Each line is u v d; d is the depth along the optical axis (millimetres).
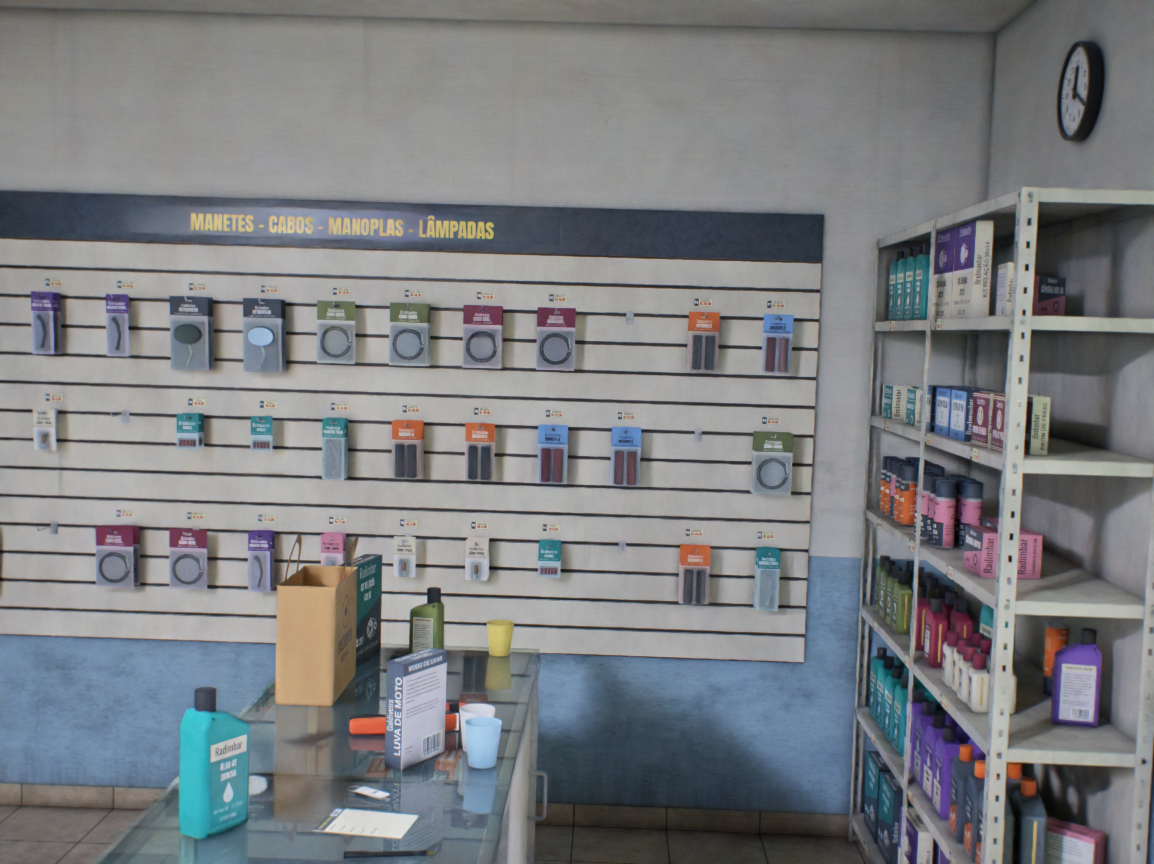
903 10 4352
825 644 4817
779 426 4742
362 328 4754
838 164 4685
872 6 4311
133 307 4770
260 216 4729
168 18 4707
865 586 4764
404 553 4723
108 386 4795
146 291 4764
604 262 4713
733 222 4688
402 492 4795
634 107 4688
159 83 4725
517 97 4696
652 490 4771
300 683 2963
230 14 4700
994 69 4638
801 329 4713
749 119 4681
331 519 4808
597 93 4688
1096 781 3442
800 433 4742
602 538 4789
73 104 4739
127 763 4919
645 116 4690
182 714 4899
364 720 2762
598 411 4755
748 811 4865
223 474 4819
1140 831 3124
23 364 4796
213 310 4763
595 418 4757
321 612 2950
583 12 4504
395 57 4697
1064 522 3739
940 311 3867
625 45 4673
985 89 4652
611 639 4817
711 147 4692
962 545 3850
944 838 3546
